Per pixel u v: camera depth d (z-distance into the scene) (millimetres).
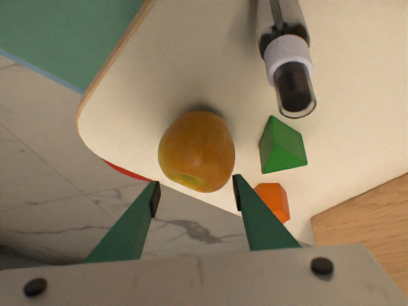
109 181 1305
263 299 83
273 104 299
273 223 159
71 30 801
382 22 237
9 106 1005
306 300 81
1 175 1286
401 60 261
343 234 404
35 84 938
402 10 230
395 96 289
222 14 234
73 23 787
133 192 1363
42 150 1164
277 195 381
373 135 328
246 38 249
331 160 359
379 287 83
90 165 1226
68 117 1037
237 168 373
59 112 1021
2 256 1871
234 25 241
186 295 86
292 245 141
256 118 312
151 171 380
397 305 78
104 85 285
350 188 400
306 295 83
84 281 95
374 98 291
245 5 229
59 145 1142
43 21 784
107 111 309
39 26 794
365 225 386
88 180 1302
